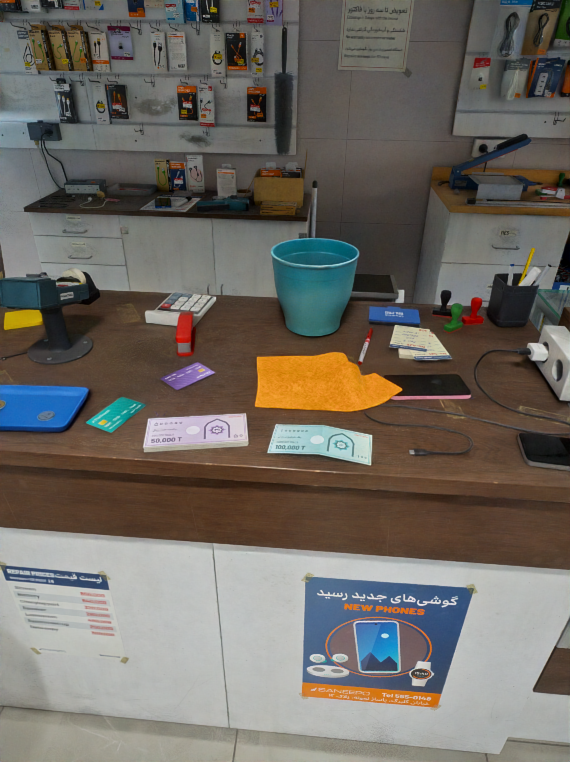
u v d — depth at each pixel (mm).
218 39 2228
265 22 2219
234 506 831
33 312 1170
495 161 2445
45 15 2258
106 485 830
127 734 1262
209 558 936
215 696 1197
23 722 1282
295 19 2191
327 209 2628
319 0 2174
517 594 918
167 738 1256
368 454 778
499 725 1161
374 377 948
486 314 1206
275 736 1262
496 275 1151
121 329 1120
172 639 1086
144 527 876
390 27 2200
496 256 2181
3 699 1292
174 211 2251
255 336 1100
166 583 986
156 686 1195
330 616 996
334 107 2381
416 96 2331
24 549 967
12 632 1124
